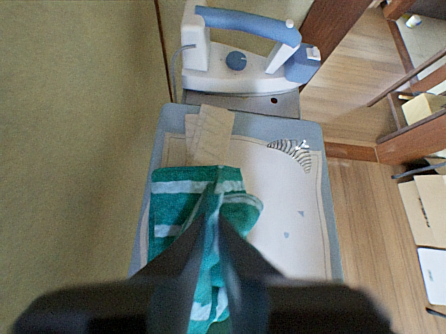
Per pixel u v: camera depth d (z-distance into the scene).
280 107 0.429
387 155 1.289
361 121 1.457
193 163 0.292
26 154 0.162
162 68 0.609
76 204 0.238
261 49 0.569
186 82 0.378
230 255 0.079
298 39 0.331
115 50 0.296
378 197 1.253
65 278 0.231
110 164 0.318
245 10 0.472
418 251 1.141
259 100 0.427
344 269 1.066
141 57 0.411
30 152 0.166
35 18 0.157
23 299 0.174
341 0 0.434
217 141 0.312
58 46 0.184
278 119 0.396
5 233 0.151
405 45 1.877
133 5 0.344
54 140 0.191
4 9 0.134
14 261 0.161
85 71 0.229
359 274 1.068
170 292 0.055
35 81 0.163
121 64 0.321
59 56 0.187
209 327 0.245
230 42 0.554
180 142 0.345
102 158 0.290
